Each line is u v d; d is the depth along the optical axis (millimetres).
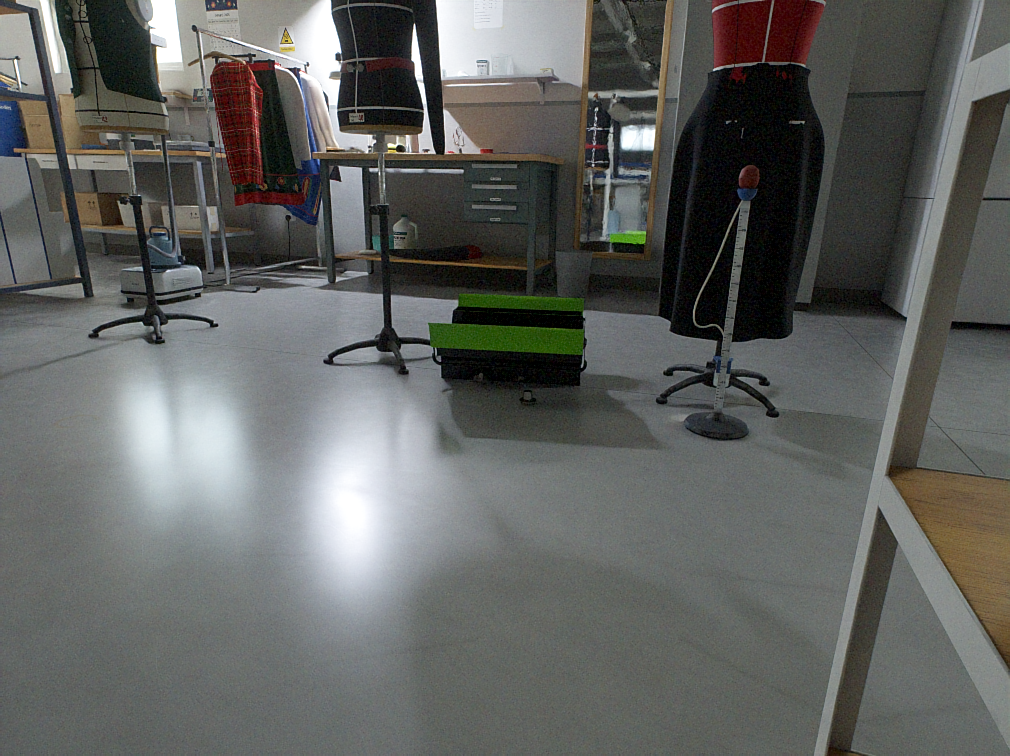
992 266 3266
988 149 482
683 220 2077
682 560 1229
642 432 1870
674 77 4039
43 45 3403
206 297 3874
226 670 933
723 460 1688
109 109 2574
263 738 821
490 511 1397
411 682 916
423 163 4055
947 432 1922
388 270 2509
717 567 1209
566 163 4397
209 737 822
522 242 4656
